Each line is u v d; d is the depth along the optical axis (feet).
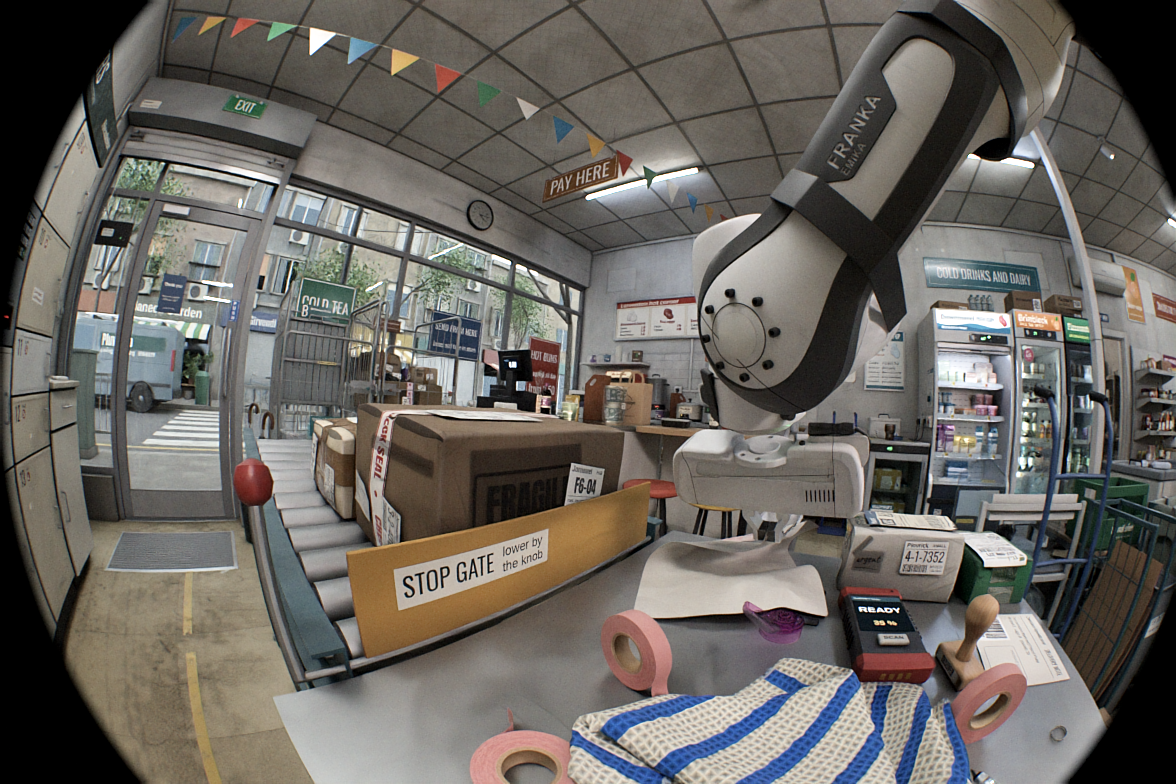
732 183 9.541
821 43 3.825
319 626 0.608
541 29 4.522
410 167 8.579
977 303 6.623
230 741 0.943
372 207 8.072
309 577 0.915
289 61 3.527
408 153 8.274
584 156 8.977
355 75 4.785
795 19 3.474
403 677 0.630
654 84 6.006
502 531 1.027
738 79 5.443
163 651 1.228
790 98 5.607
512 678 0.720
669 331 13.774
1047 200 4.046
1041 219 4.914
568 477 1.293
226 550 4.084
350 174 7.136
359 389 6.089
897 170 0.327
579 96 6.542
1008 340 5.625
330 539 1.185
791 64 4.626
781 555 1.581
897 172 0.328
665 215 12.146
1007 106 0.176
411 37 4.184
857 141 0.352
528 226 12.790
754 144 7.537
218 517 5.094
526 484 1.127
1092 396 1.372
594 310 15.847
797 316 0.497
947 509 6.459
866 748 0.341
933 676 0.523
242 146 4.240
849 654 0.750
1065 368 4.386
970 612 0.513
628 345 14.809
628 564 1.512
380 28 3.699
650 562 1.446
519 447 1.116
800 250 0.472
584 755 0.436
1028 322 5.155
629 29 4.511
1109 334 3.645
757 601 1.042
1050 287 5.541
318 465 1.490
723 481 1.189
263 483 0.564
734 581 1.182
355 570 0.651
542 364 14.330
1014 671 0.245
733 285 0.567
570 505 1.291
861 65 0.298
